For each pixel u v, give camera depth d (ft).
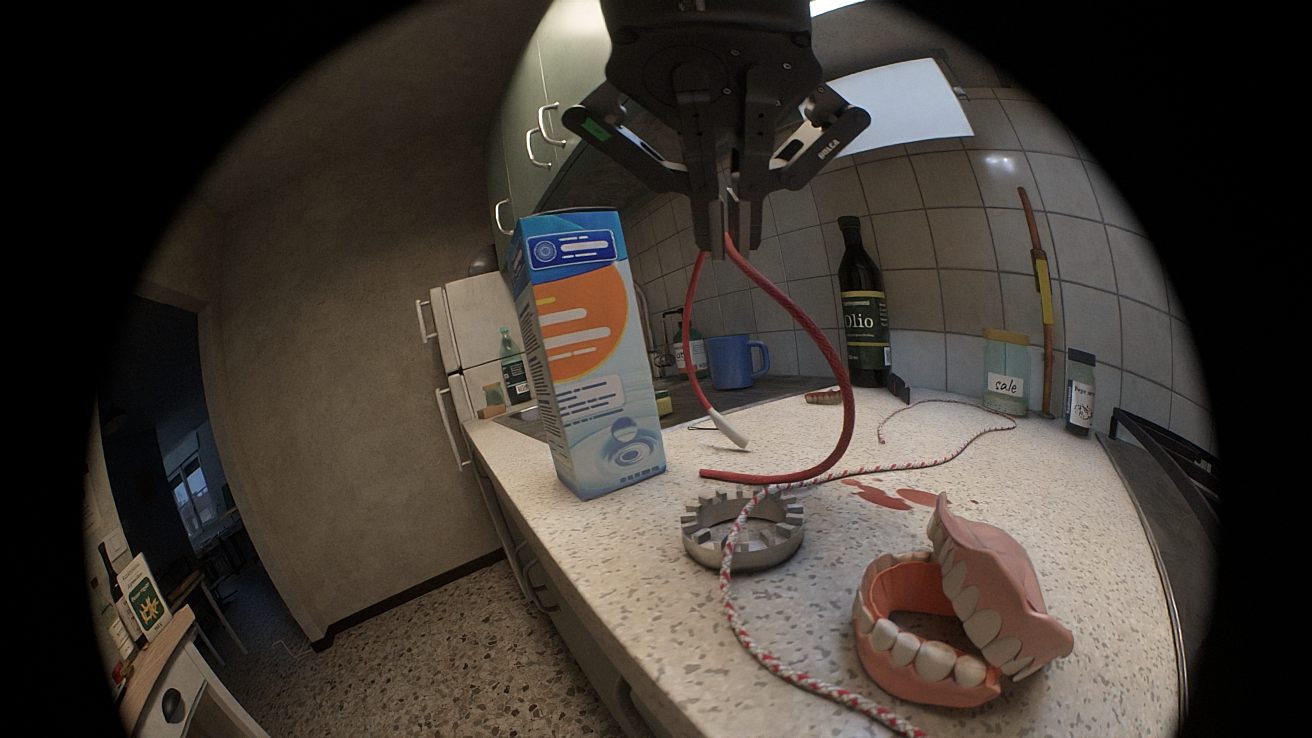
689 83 0.178
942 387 1.337
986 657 0.173
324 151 1.580
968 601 0.191
